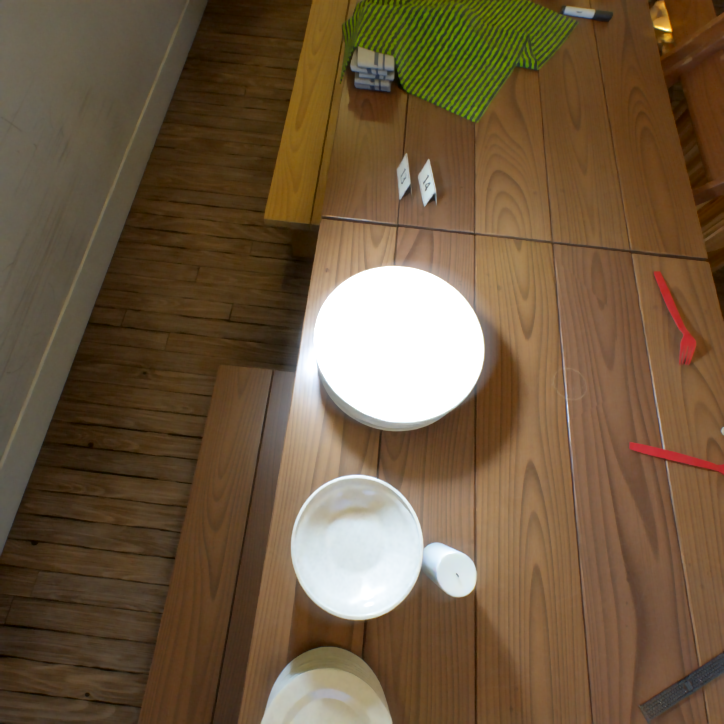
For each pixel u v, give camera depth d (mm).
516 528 568
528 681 506
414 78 877
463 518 571
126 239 1615
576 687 505
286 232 1649
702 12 998
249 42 2050
